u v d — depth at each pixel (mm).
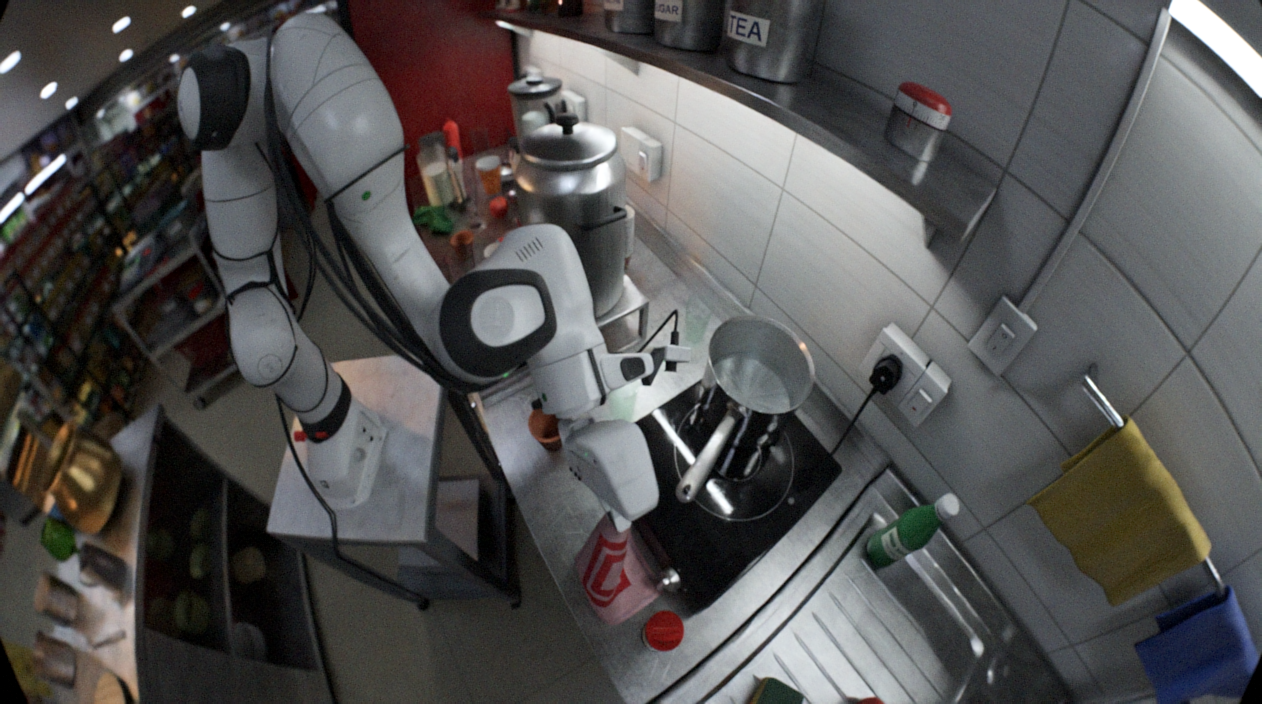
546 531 567
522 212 587
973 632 414
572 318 380
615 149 557
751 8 356
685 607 501
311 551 598
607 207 575
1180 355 129
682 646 463
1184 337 123
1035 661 309
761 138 591
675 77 701
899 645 435
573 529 573
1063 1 149
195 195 1497
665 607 500
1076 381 261
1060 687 253
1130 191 158
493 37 1261
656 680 431
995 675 347
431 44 1136
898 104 291
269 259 375
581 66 985
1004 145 276
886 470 579
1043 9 172
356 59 251
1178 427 132
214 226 296
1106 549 188
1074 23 149
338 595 1063
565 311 375
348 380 755
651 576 528
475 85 1343
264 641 764
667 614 394
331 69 230
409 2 988
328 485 545
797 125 334
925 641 430
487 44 1265
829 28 403
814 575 524
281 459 1372
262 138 277
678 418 637
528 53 1260
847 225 514
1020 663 338
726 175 698
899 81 358
